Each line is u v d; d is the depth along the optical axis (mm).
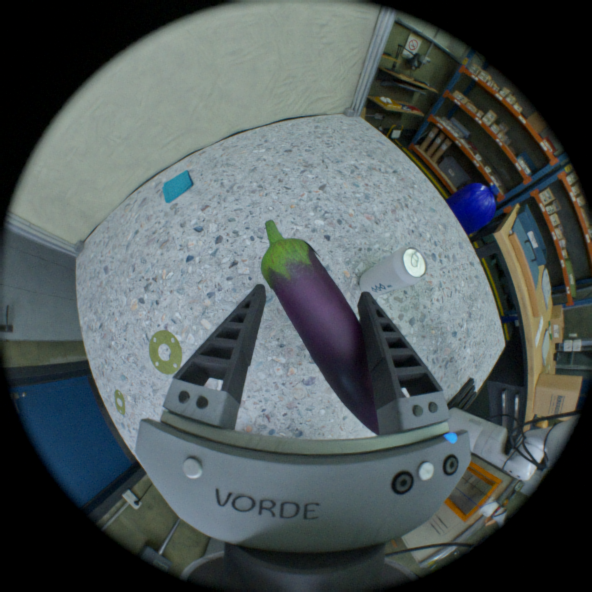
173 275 379
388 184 461
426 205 462
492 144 705
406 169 484
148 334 353
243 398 350
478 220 1074
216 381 351
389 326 80
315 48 189
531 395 273
